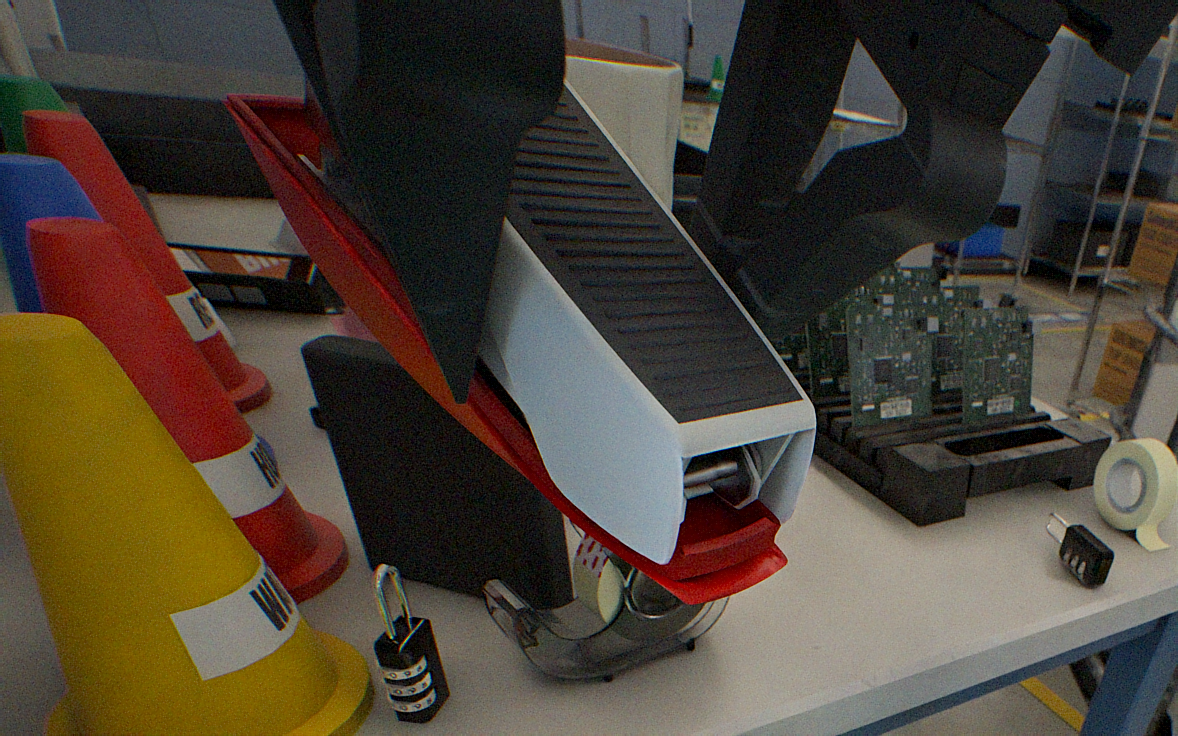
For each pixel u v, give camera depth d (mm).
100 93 865
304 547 349
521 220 123
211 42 2731
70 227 268
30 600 318
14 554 338
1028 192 5047
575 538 416
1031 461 516
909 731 1674
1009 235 5154
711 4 3499
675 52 3524
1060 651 451
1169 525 545
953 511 497
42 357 203
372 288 149
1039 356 3979
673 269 138
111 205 398
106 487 220
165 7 2630
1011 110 130
